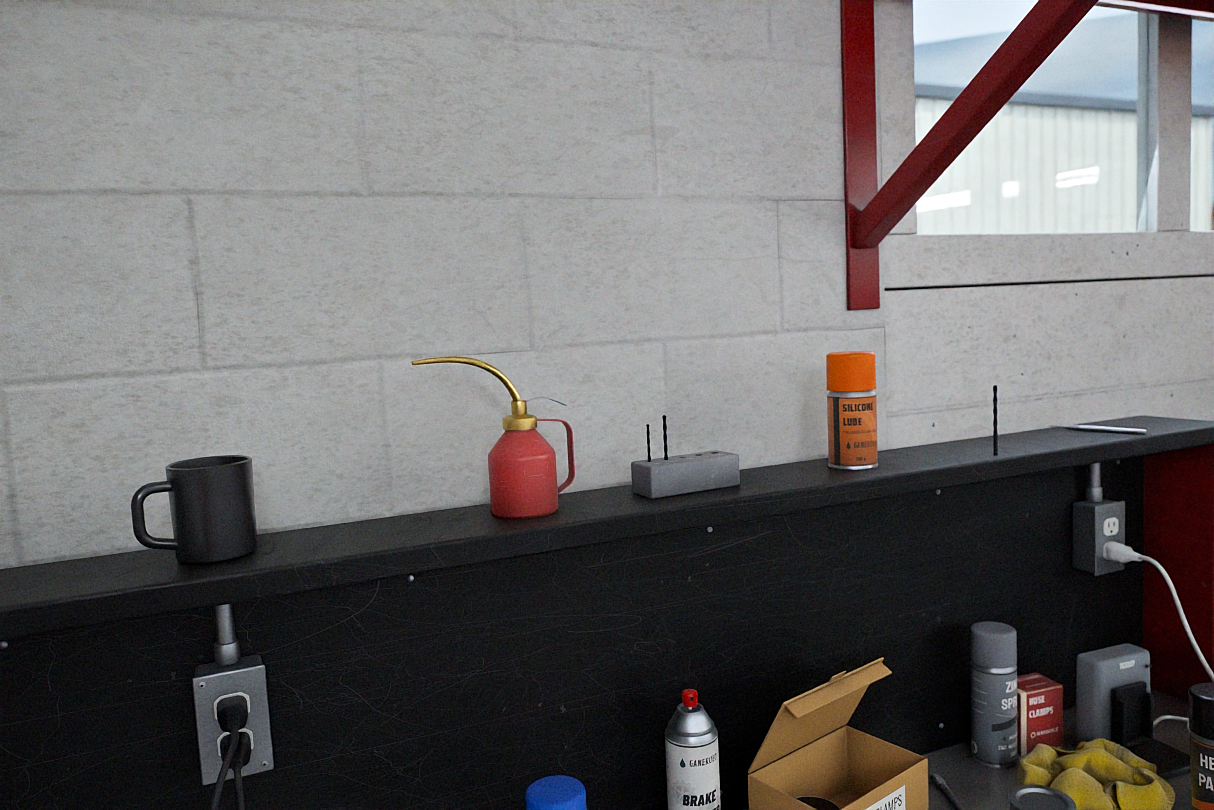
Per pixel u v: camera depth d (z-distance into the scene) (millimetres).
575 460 1231
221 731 919
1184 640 1509
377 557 890
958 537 1381
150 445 1016
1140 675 1361
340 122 1076
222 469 865
